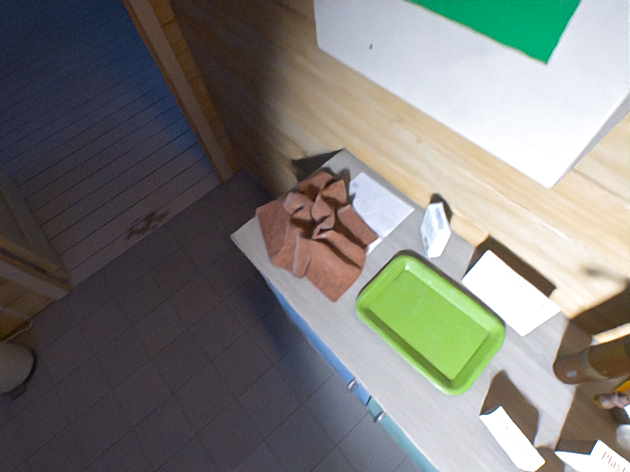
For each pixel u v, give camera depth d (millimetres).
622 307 558
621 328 588
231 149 1892
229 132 1742
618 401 357
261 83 1076
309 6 678
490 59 314
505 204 612
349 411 1393
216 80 1388
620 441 575
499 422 558
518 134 341
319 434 1367
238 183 1991
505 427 554
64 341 1656
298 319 1137
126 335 1638
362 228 805
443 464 585
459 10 307
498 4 280
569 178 487
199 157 2122
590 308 617
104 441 1435
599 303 590
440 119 407
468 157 608
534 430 594
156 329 1636
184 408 1462
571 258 575
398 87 426
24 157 2283
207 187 2007
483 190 632
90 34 2890
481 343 663
